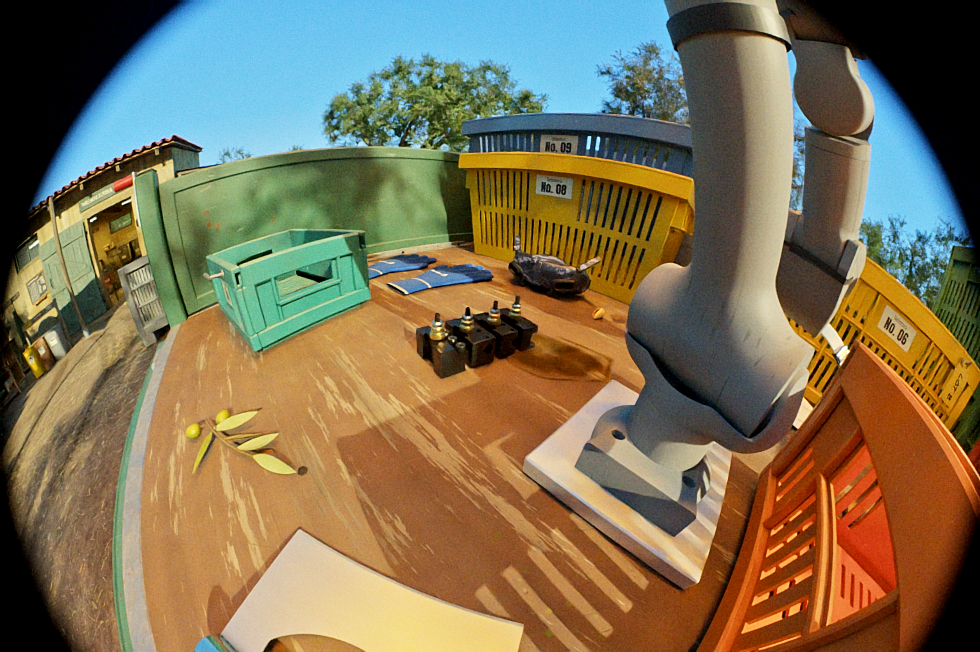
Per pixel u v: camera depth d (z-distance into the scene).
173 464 0.150
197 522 0.124
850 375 0.099
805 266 0.155
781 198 0.057
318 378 0.269
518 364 0.321
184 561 0.099
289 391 0.248
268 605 0.098
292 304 0.309
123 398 0.834
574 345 0.372
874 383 0.068
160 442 0.161
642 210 0.421
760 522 0.140
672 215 0.389
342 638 0.098
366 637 0.102
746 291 0.090
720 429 0.119
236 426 0.201
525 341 0.336
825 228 0.113
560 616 0.128
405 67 3.976
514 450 0.224
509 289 0.523
